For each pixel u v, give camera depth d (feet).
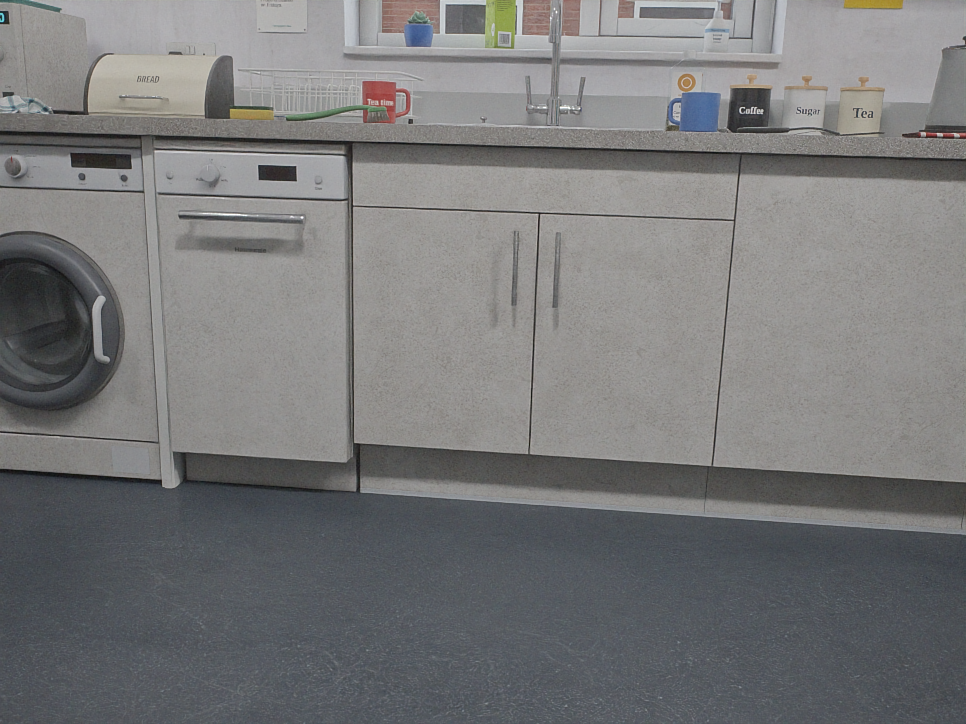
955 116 7.370
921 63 8.172
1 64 7.816
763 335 6.954
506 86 8.623
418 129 6.759
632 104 8.473
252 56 8.825
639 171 6.777
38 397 7.637
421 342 7.272
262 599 6.037
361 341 7.327
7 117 7.093
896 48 8.167
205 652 5.413
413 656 5.431
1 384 7.658
